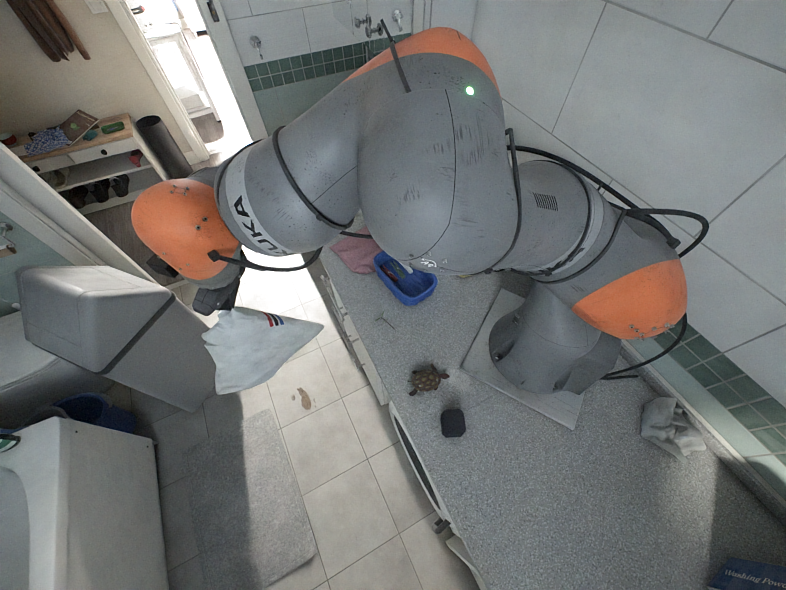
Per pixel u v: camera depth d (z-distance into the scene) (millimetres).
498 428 755
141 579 1142
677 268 448
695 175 569
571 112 727
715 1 466
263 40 1290
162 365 1346
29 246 1456
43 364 1310
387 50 287
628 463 716
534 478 700
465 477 701
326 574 1304
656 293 424
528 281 985
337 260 1028
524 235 291
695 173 567
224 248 475
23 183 1318
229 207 350
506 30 792
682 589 602
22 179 1307
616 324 464
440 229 242
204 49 4004
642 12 545
